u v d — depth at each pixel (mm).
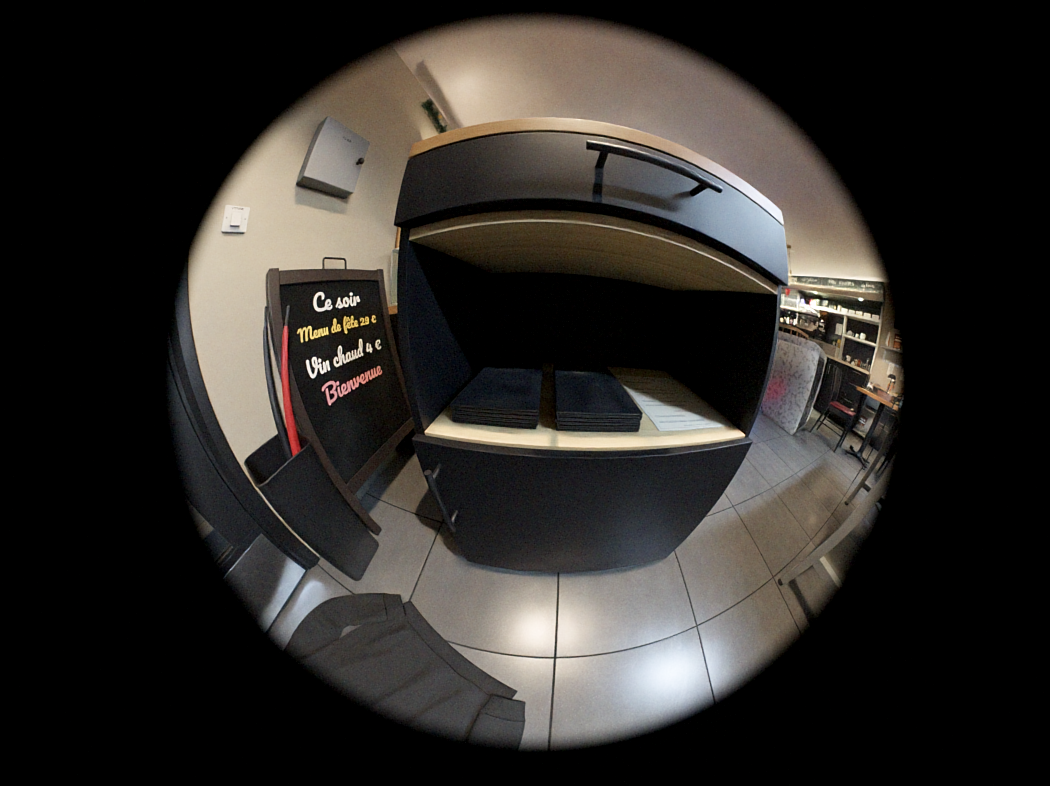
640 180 142
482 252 333
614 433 321
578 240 254
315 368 414
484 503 326
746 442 253
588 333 651
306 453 281
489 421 332
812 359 661
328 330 468
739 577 245
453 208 175
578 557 396
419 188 159
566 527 339
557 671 148
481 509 335
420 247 235
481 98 418
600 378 461
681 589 327
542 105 533
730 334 329
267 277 178
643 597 350
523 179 157
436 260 289
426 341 303
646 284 574
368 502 646
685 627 182
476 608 349
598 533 346
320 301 413
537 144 134
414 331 266
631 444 291
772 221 104
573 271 537
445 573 453
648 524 334
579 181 154
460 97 368
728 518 530
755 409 249
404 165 558
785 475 567
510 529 354
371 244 629
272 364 272
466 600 371
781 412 1076
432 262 278
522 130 124
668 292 573
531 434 319
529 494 307
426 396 313
